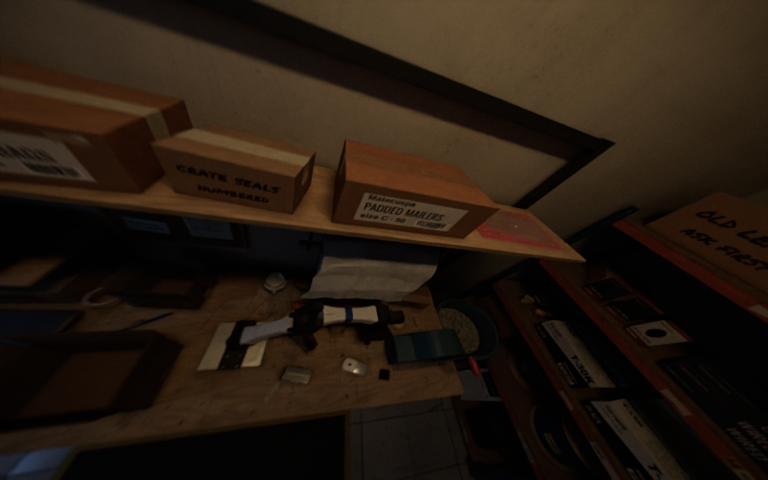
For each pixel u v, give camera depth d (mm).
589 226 998
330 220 397
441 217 410
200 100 452
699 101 540
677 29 416
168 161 290
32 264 598
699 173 759
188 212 316
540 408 1155
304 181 387
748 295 598
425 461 1259
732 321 863
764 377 784
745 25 419
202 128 343
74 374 615
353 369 818
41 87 281
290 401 708
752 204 656
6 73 283
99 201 286
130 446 1002
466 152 610
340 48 373
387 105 489
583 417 865
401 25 380
